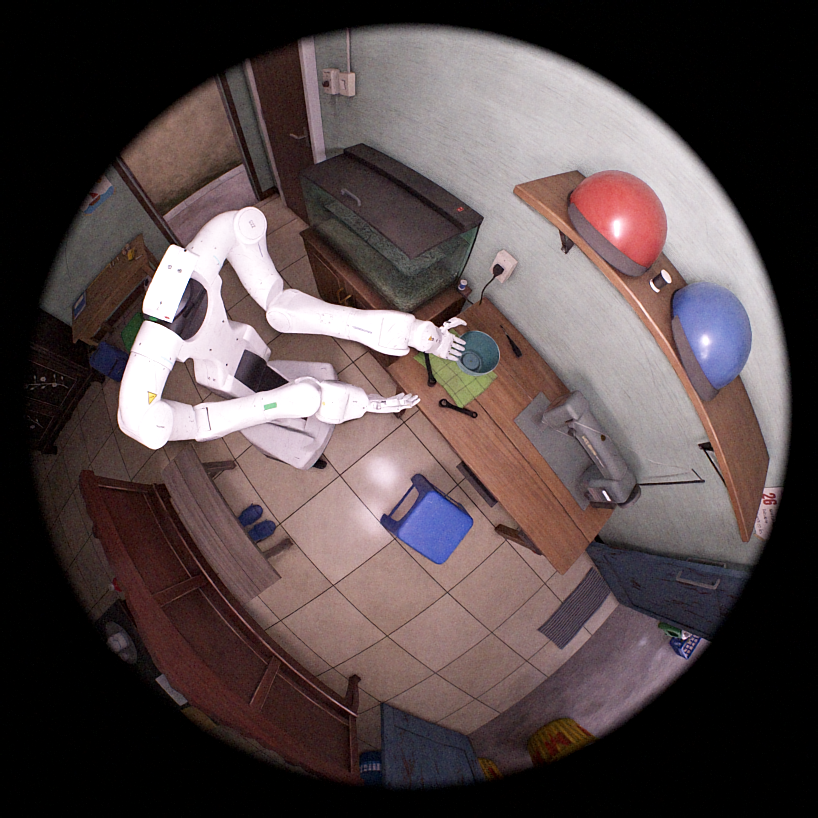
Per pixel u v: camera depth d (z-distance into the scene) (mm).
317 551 1580
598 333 810
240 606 1153
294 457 1332
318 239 1226
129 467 1527
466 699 1364
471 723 1291
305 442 1370
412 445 1771
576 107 324
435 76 466
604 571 1572
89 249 1054
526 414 1065
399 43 396
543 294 912
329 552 1586
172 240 1732
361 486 1693
